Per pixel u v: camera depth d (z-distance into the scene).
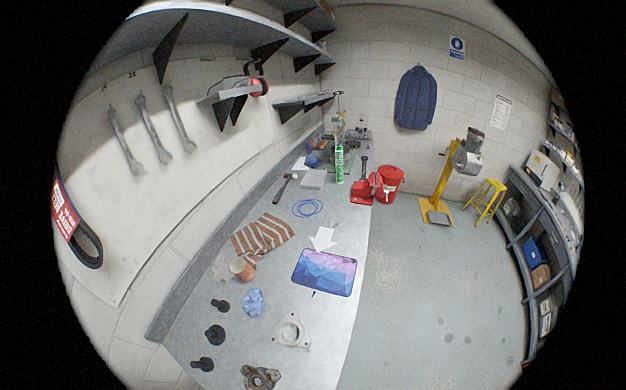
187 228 0.481
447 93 1.113
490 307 0.759
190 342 0.314
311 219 0.753
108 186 0.181
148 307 0.280
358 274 0.523
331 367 0.296
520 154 0.983
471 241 1.378
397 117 1.459
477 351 0.519
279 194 0.889
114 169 0.193
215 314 0.415
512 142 0.984
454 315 0.863
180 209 0.438
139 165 0.258
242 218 0.781
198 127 0.445
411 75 1.091
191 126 0.416
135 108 0.204
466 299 0.927
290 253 0.616
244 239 0.682
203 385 0.201
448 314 0.890
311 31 1.023
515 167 1.063
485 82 0.789
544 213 0.548
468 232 1.483
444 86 1.079
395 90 1.337
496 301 0.768
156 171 0.330
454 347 0.652
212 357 0.292
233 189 0.710
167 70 0.245
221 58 0.413
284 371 0.288
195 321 0.381
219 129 0.542
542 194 0.589
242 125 0.663
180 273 0.443
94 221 0.138
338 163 0.865
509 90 0.642
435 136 1.497
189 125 0.407
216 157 0.564
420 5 0.517
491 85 0.766
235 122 0.591
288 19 0.634
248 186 0.817
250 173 0.815
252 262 0.576
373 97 1.481
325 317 0.418
